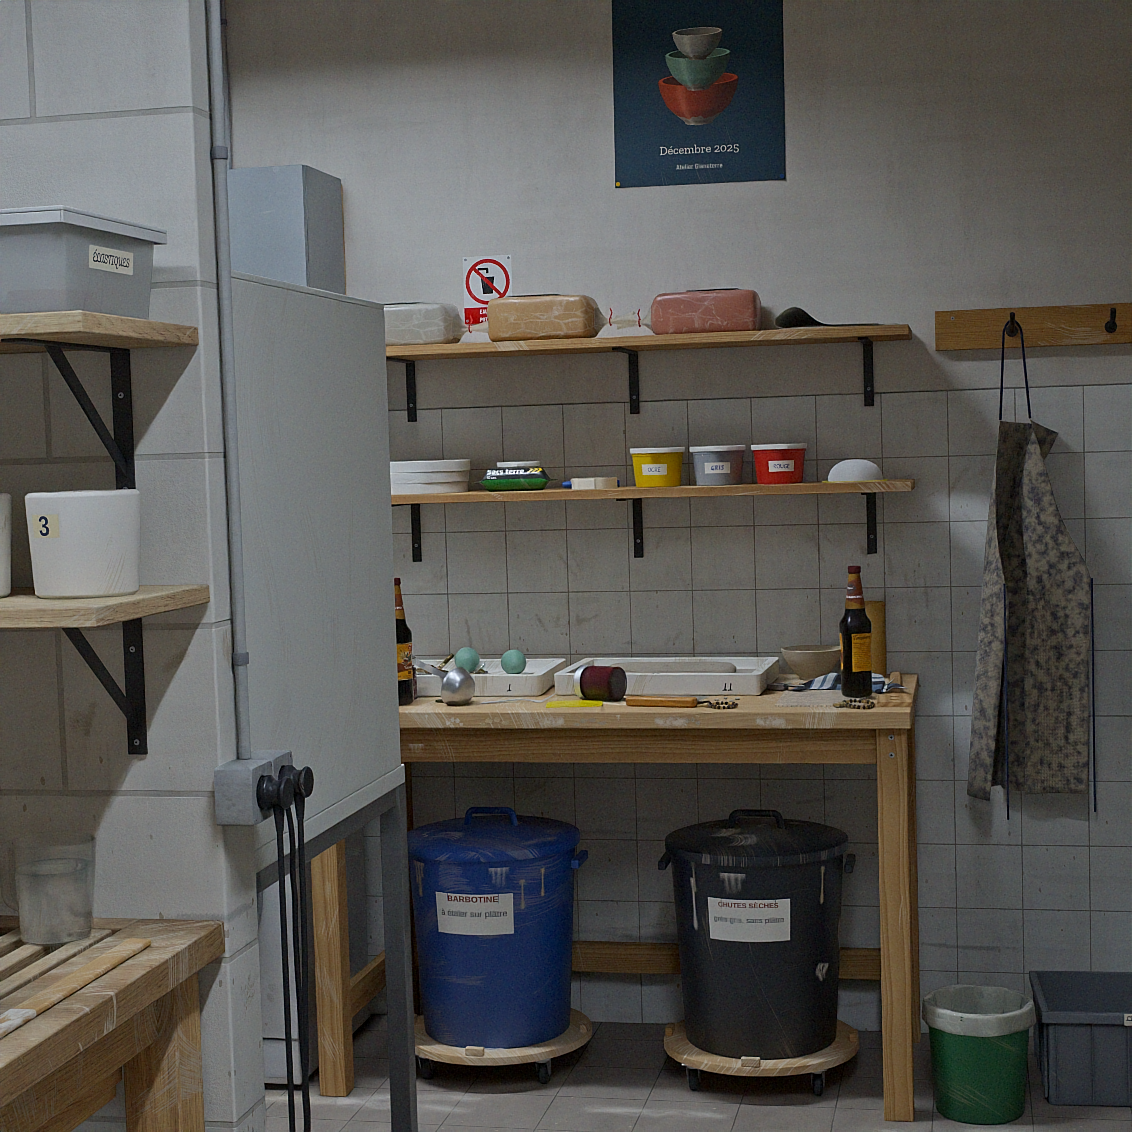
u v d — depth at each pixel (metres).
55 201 2.230
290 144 4.615
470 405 4.566
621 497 4.247
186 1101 2.202
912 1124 3.853
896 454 4.360
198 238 2.199
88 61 2.210
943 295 4.317
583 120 4.462
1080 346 4.262
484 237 4.531
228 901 2.253
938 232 4.310
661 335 4.203
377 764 2.889
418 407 4.594
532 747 3.996
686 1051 4.094
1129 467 4.254
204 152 2.220
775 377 4.409
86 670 2.263
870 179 4.333
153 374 2.219
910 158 4.312
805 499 4.410
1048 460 4.290
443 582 4.606
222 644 2.248
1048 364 4.279
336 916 4.095
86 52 2.209
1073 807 4.331
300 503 2.576
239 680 2.268
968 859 4.389
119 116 2.206
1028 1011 3.839
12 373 2.257
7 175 2.241
